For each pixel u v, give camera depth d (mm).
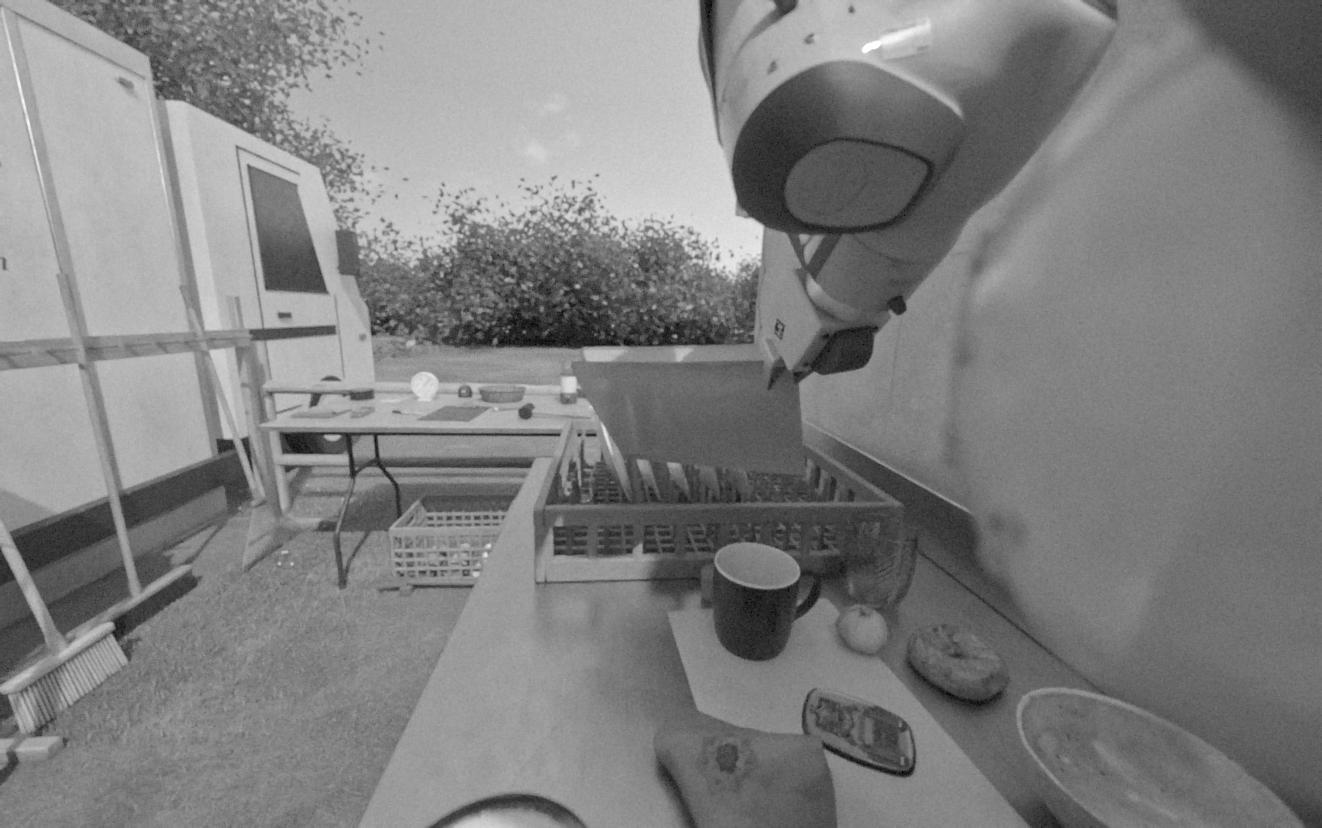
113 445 2160
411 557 2290
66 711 1426
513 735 385
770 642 465
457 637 497
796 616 515
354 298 4125
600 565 604
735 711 416
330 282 3766
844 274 319
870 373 1025
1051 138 616
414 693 1542
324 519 2674
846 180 230
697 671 461
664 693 433
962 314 76
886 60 205
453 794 337
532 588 588
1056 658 496
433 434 2015
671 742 351
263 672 1615
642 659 474
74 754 1306
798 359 394
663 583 609
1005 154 235
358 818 1168
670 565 614
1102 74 552
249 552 2376
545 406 2388
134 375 2254
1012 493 58
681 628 523
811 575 507
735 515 608
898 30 203
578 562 600
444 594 2085
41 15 1866
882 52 204
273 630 1822
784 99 211
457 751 370
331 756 1325
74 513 1941
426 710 406
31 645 1702
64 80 1953
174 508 2469
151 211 2330
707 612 552
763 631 460
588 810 329
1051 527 53
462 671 451
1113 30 200
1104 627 50
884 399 980
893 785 354
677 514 600
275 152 3131
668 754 349
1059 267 51
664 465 846
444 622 1900
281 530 2601
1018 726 335
